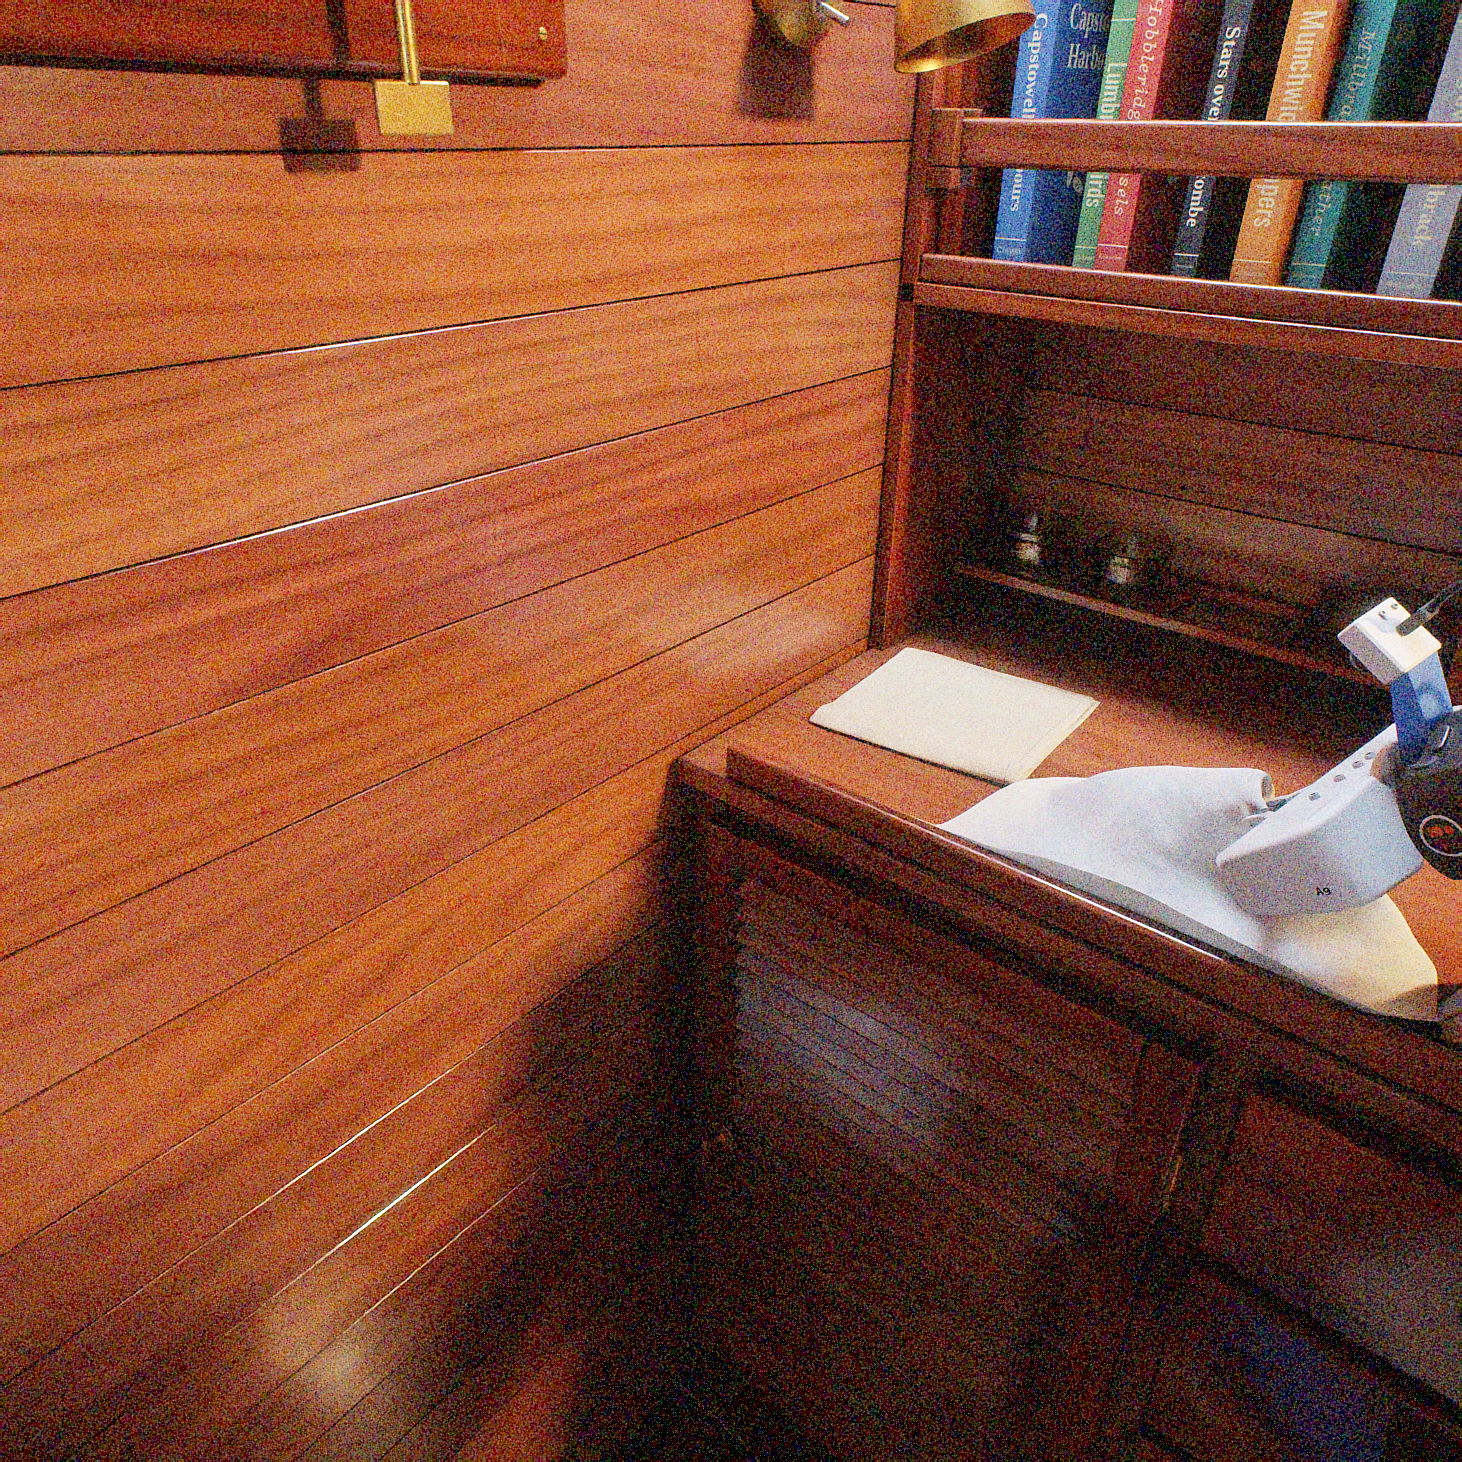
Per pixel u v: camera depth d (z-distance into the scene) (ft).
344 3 1.691
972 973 2.643
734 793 2.952
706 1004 3.407
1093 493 3.842
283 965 2.265
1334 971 2.330
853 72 2.724
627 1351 4.027
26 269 1.543
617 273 2.351
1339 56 2.578
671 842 3.193
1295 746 3.163
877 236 3.013
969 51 2.394
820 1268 3.549
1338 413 3.279
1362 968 2.340
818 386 3.029
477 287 2.099
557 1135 3.229
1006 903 2.506
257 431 1.862
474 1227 3.061
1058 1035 2.540
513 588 2.409
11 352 1.561
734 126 2.476
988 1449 3.320
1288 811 2.133
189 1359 2.420
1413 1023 2.208
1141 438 3.670
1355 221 2.785
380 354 1.989
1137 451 3.694
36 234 1.540
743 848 3.023
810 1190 3.421
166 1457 2.464
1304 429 3.352
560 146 2.142
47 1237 2.058
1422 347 2.424
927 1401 3.436
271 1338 2.593
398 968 2.517
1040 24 2.879
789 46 2.500
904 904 2.774
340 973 2.389
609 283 2.343
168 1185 2.226
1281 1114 2.239
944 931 2.685
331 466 1.986
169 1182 2.226
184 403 1.758
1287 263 2.791
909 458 3.405
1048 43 2.882
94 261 1.602
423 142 1.925
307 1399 2.760
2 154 1.492
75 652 1.753
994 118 2.870
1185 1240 2.606
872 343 3.159
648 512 2.663
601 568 2.606
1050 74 2.907
